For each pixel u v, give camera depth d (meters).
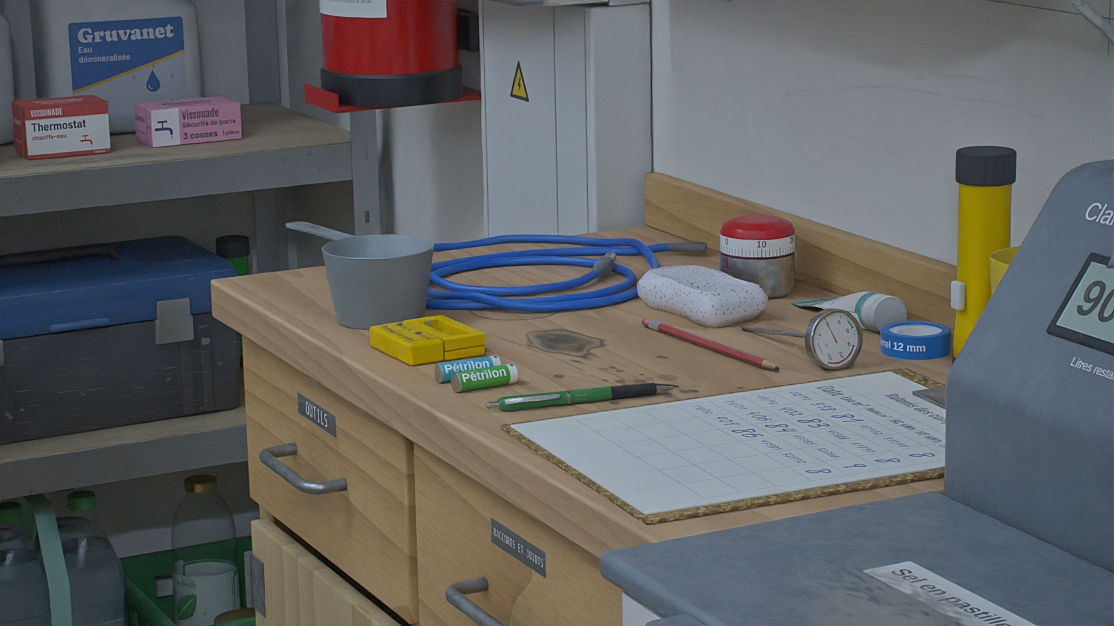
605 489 1.513
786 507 1.482
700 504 1.477
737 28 2.149
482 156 2.665
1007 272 1.411
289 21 3.151
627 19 2.272
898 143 1.947
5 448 2.788
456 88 2.591
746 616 1.227
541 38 2.352
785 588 1.265
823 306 1.937
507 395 1.738
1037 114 1.785
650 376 1.781
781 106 2.099
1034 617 1.220
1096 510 1.300
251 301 2.035
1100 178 1.393
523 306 1.972
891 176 1.962
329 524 1.960
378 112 2.918
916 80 1.915
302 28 3.112
